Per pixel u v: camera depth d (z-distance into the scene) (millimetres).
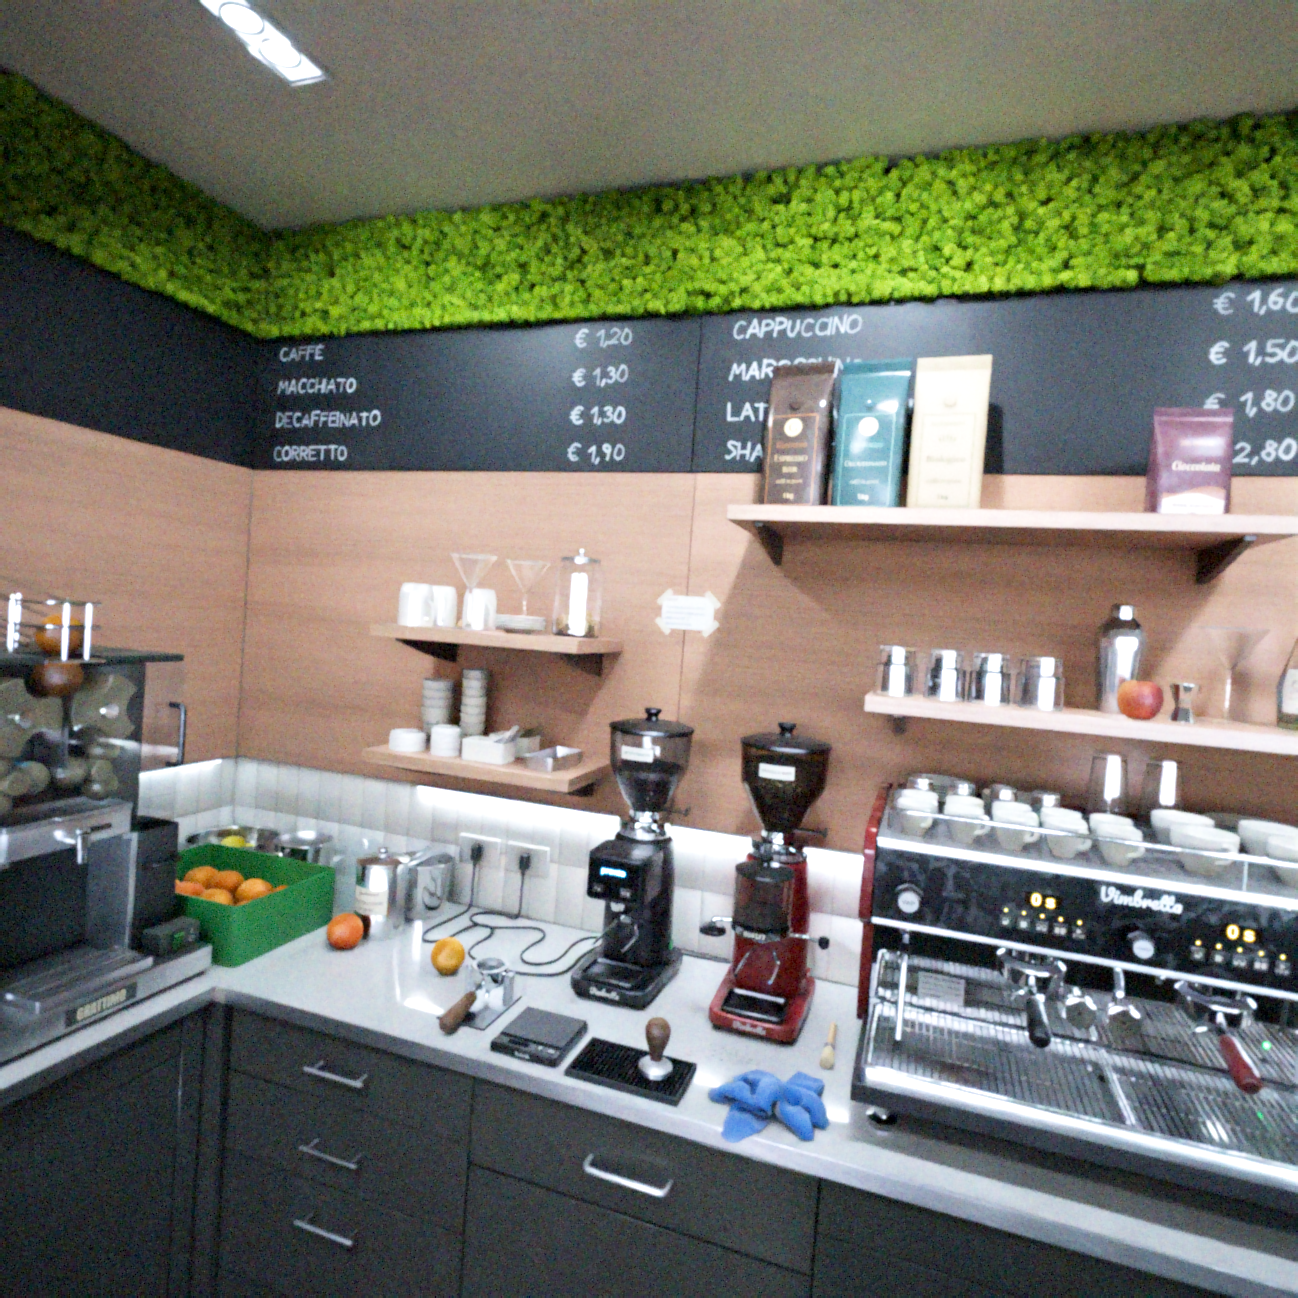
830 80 1496
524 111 1653
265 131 1790
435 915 2001
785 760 1648
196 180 2027
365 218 2165
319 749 2247
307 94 1648
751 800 1663
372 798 2200
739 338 1849
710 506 1876
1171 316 1566
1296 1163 1100
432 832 2142
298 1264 1540
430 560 2128
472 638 1776
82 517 1872
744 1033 1542
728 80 1515
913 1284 1171
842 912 1787
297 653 2273
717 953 1880
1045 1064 1315
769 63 1462
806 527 1621
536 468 2020
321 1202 1522
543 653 2018
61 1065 1302
